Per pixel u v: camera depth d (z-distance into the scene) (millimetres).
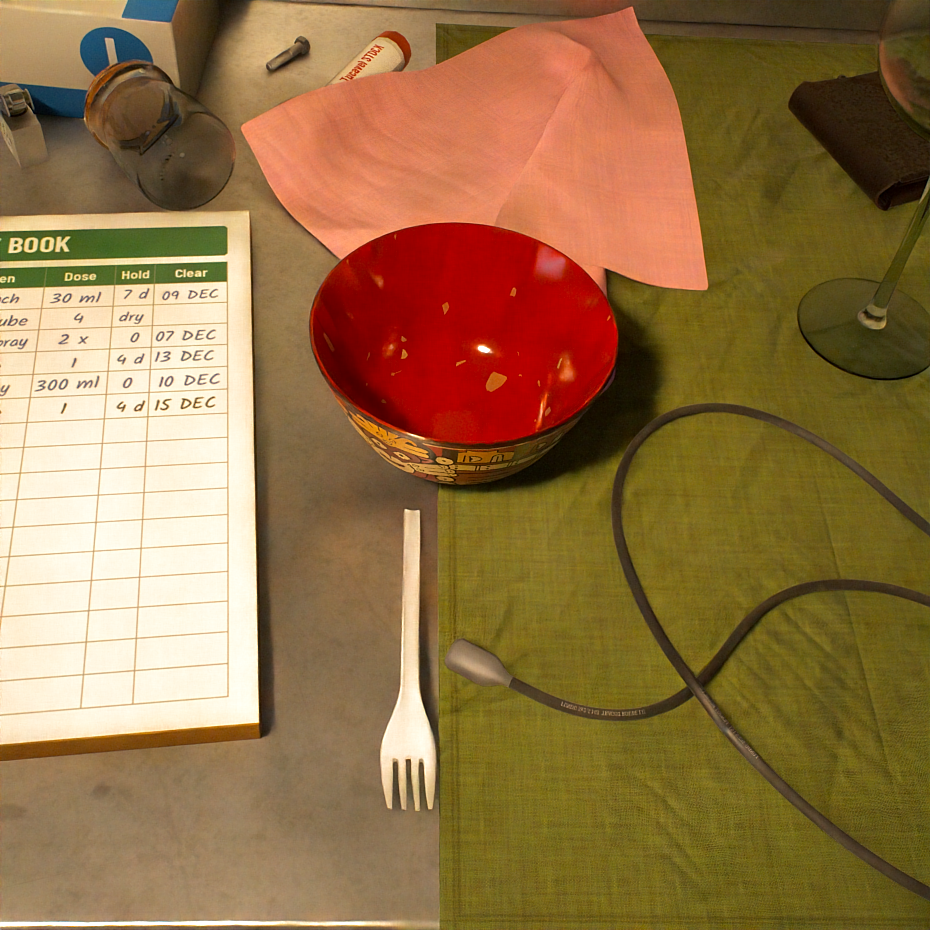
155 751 468
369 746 476
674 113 745
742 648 513
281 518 540
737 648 513
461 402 578
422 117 726
